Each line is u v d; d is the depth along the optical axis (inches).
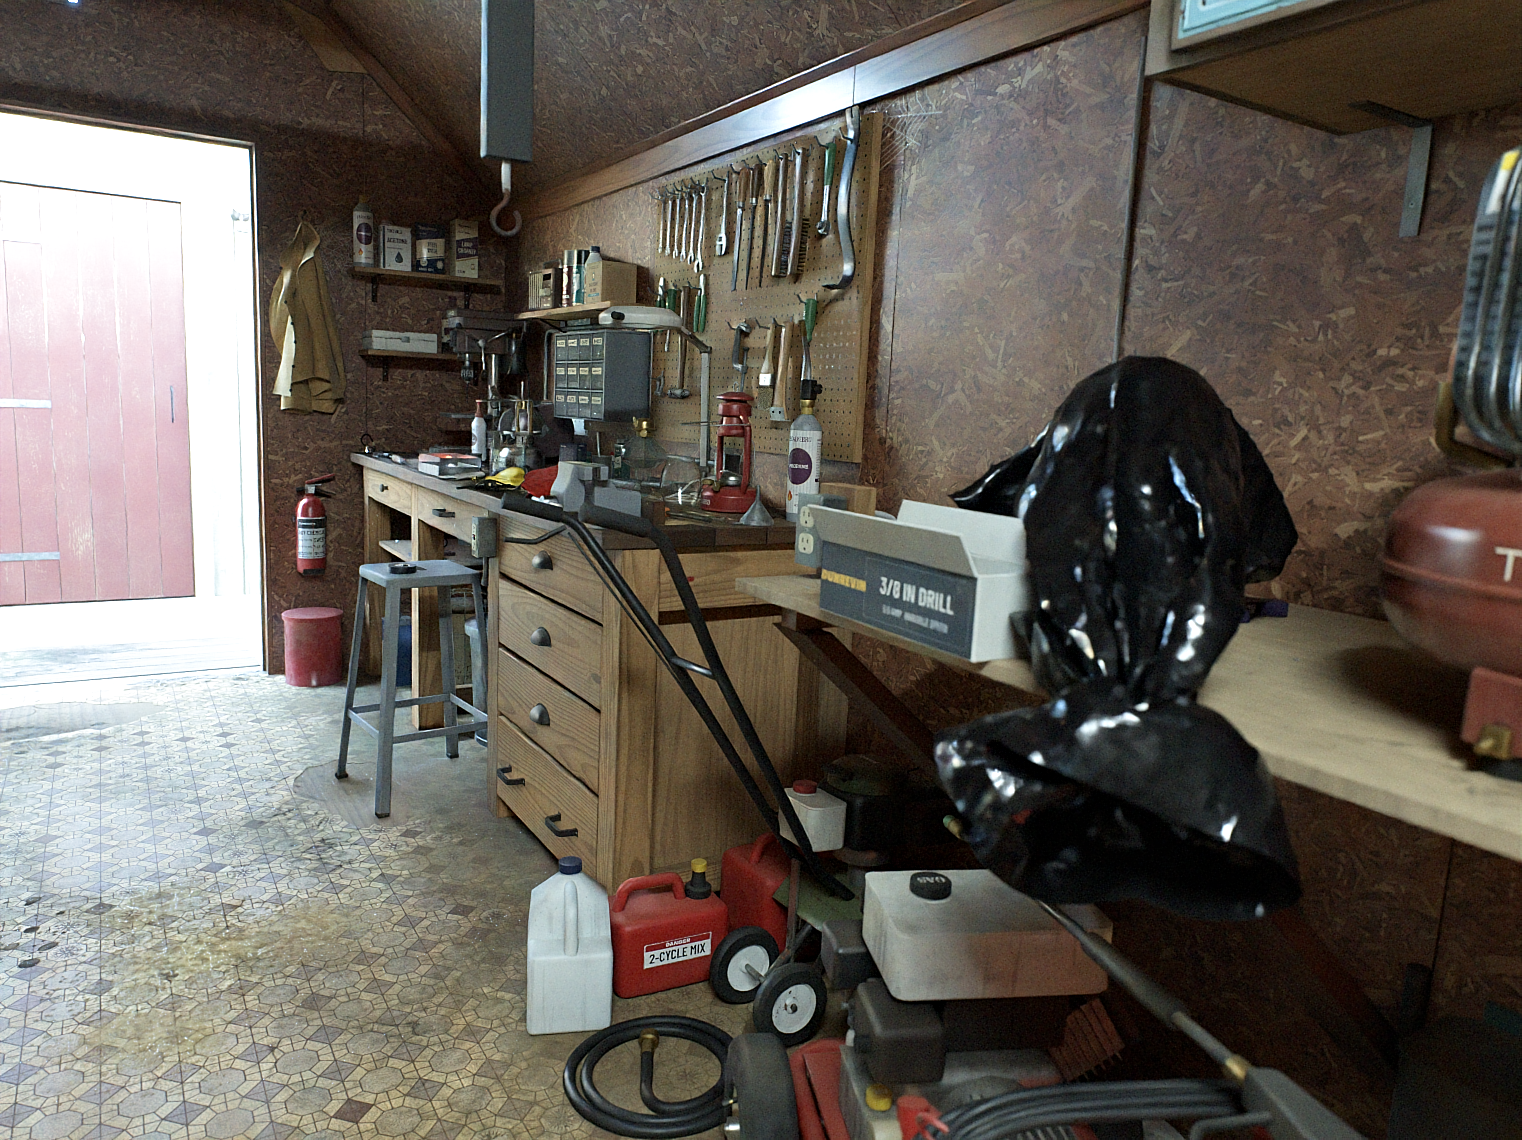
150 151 203.83
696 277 116.86
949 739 38.54
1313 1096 60.68
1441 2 38.20
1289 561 60.56
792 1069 61.53
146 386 209.67
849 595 49.90
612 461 133.87
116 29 142.09
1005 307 78.67
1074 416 46.81
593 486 83.61
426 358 167.27
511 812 114.30
